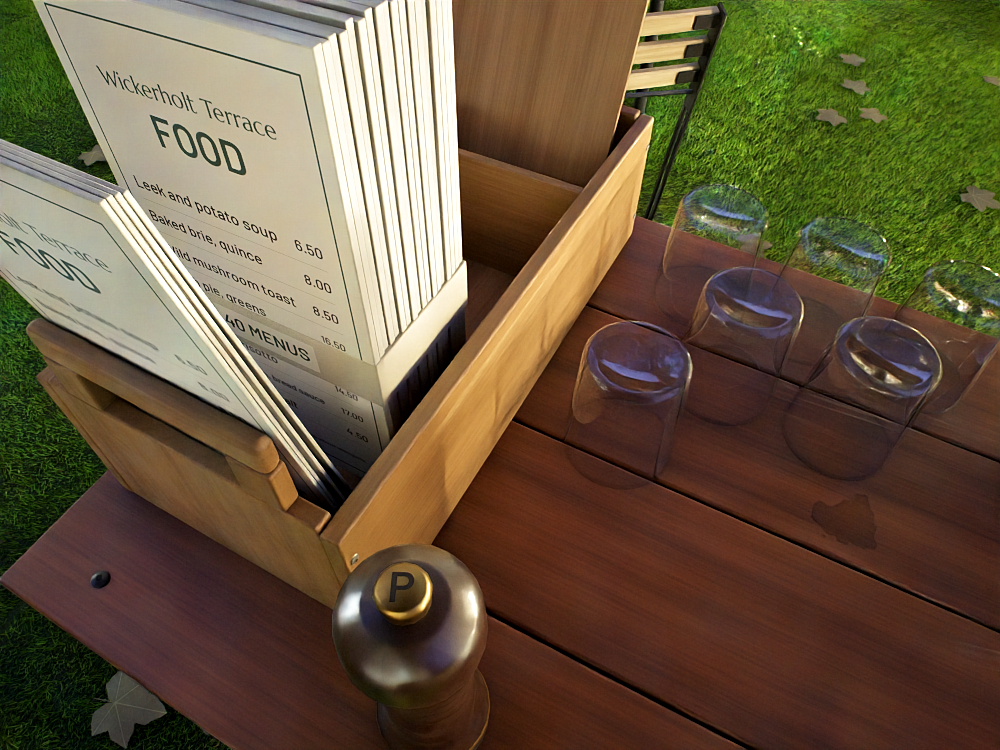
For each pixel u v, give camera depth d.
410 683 0.243
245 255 0.334
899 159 2.086
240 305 0.373
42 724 1.065
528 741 0.374
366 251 0.304
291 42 0.226
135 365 0.318
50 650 1.134
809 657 0.404
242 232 0.321
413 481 0.373
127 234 0.187
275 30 0.234
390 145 0.287
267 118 0.257
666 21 0.740
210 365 0.251
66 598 0.419
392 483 0.347
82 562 0.434
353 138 0.265
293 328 0.362
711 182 1.996
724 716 0.383
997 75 2.451
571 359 0.548
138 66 0.272
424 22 0.276
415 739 0.331
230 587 0.426
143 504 0.461
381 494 0.340
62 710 1.079
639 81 0.808
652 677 0.396
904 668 0.400
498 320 0.408
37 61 2.414
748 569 0.439
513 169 0.510
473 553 0.443
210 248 0.346
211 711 0.380
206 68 0.254
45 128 2.142
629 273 0.611
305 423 0.443
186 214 0.334
